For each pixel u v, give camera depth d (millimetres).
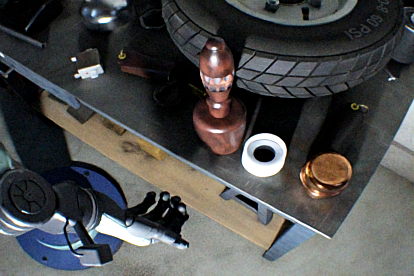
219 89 488
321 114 682
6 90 1829
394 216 1408
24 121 1731
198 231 1447
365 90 701
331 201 606
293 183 626
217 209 1249
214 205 1256
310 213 600
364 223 1408
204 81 479
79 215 414
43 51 799
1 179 360
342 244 1377
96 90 738
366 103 687
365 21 534
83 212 423
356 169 629
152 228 490
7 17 849
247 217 1230
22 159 1638
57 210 397
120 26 804
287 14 598
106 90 736
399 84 703
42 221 371
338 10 598
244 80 564
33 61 788
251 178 636
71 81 753
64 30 824
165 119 698
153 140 680
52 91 871
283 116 685
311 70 517
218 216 1238
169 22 591
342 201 605
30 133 1698
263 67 526
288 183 627
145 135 685
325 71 519
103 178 1524
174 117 698
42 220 371
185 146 670
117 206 470
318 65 511
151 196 556
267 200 616
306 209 604
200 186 1290
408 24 624
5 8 868
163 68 713
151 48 778
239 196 1265
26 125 1720
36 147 1662
